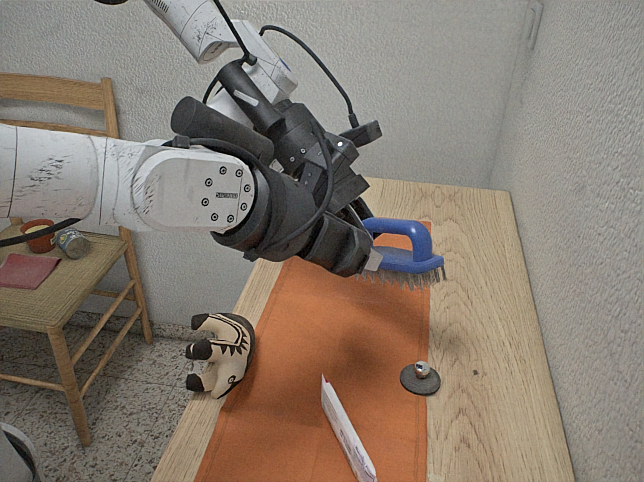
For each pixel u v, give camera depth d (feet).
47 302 4.831
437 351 2.567
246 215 1.729
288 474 2.016
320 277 3.007
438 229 3.466
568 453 2.137
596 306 2.062
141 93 5.092
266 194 1.727
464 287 2.978
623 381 1.765
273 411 2.239
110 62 4.990
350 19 4.459
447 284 2.996
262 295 2.867
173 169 1.432
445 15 4.329
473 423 2.235
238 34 2.321
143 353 6.426
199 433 2.154
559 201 2.699
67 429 5.539
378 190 3.876
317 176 1.952
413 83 4.632
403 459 2.082
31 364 6.242
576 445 2.104
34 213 1.354
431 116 4.748
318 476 2.013
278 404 2.278
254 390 2.333
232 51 4.751
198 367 6.267
